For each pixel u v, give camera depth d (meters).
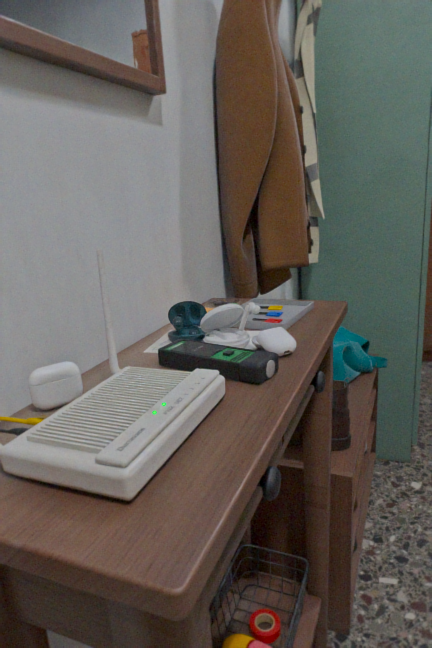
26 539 0.308
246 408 0.470
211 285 1.013
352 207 1.618
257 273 1.085
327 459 0.902
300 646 0.905
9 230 0.501
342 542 1.062
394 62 1.449
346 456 1.081
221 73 0.911
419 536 1.430
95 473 0.335
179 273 0.871
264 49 0.864
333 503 1.042
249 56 0.870
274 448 0.424
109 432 0.377
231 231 0.976
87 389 0.546
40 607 0.384
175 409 0.402
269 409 0.464
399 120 1.489
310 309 0.819
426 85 1.434
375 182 1.567
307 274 1.747
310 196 1.505
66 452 0.357
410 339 1.669
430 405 2.244
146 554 0.287
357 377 1.514
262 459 0.390
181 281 0.880
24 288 0.524
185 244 0.888
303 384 0.530
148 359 0.632
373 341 1.722
